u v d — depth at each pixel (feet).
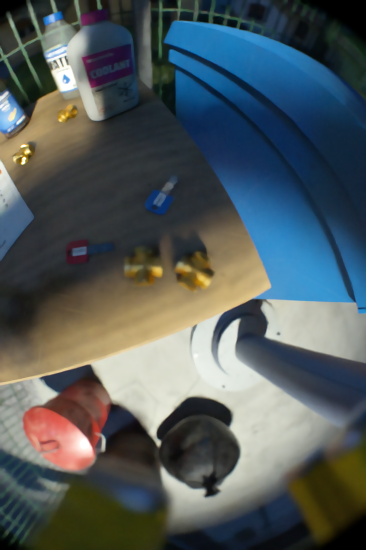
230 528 1.910
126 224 0.562
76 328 0.512
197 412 2.639
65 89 0.589
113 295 0.530
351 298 0.414
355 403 0.496
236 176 0.804
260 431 2.713
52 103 0.687
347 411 0.524
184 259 0.489
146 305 0.529
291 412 2.772
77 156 0.604
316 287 0.590
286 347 1.544
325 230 0.448
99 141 0.617
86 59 0.293
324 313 3.101
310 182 0.398
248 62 0.259
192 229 0.565
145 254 0.493
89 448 1.413
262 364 1.702
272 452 2.600
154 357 2.932
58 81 0.518
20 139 0.634
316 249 0.524
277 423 2.736
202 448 1.832
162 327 0.521
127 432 2.636
